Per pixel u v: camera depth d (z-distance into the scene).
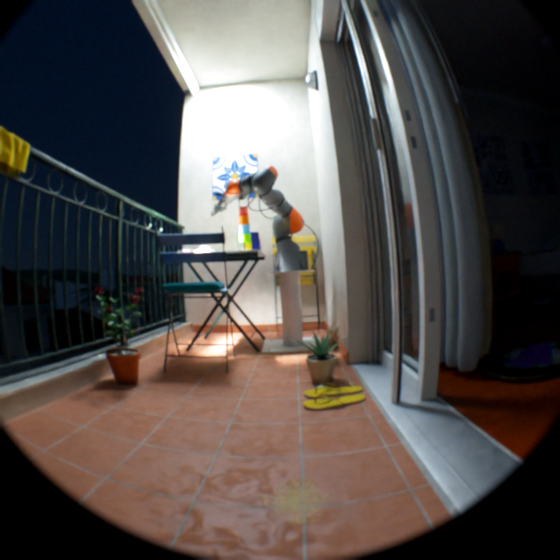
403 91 1.127
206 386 1.349
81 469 0.471
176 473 0.579
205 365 1.732
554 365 0.764
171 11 1.998
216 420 0.963
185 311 2.896
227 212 3.067
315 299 2.911
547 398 0.581
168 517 0.379
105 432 0.732
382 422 0.854
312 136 3.142
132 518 0.340
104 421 0.814
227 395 1.235
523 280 2.420
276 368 1.664
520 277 2.480
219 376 1.520
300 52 2.775
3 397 0.569
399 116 1.130
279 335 2.696
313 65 2.442
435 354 0.976
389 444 0.694
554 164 2.972
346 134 1.820
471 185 1.196
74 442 0.602
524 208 2.918
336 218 1.965
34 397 0.750
